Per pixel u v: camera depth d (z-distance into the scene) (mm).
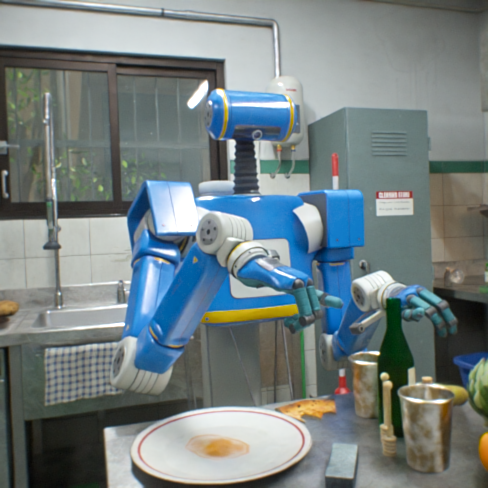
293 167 2792
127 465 767
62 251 2538
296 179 2914
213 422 903
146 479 721
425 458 708
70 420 2556
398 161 2583
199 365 2064
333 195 1242
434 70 3196
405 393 761
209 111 1174
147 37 2662
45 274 2515
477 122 3298
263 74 2856
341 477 655
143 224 1108
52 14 2522
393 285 977
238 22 2810
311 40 2942
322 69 2965
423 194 2629
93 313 2415
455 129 3247
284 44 2892
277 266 742
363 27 3043
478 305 3304
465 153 3272
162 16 2684
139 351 900
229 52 2795
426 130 2631
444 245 3224
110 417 2614
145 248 1071
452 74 3237
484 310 3268
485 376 764
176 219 1089
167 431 861
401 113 2586
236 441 827
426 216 2635
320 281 1329
